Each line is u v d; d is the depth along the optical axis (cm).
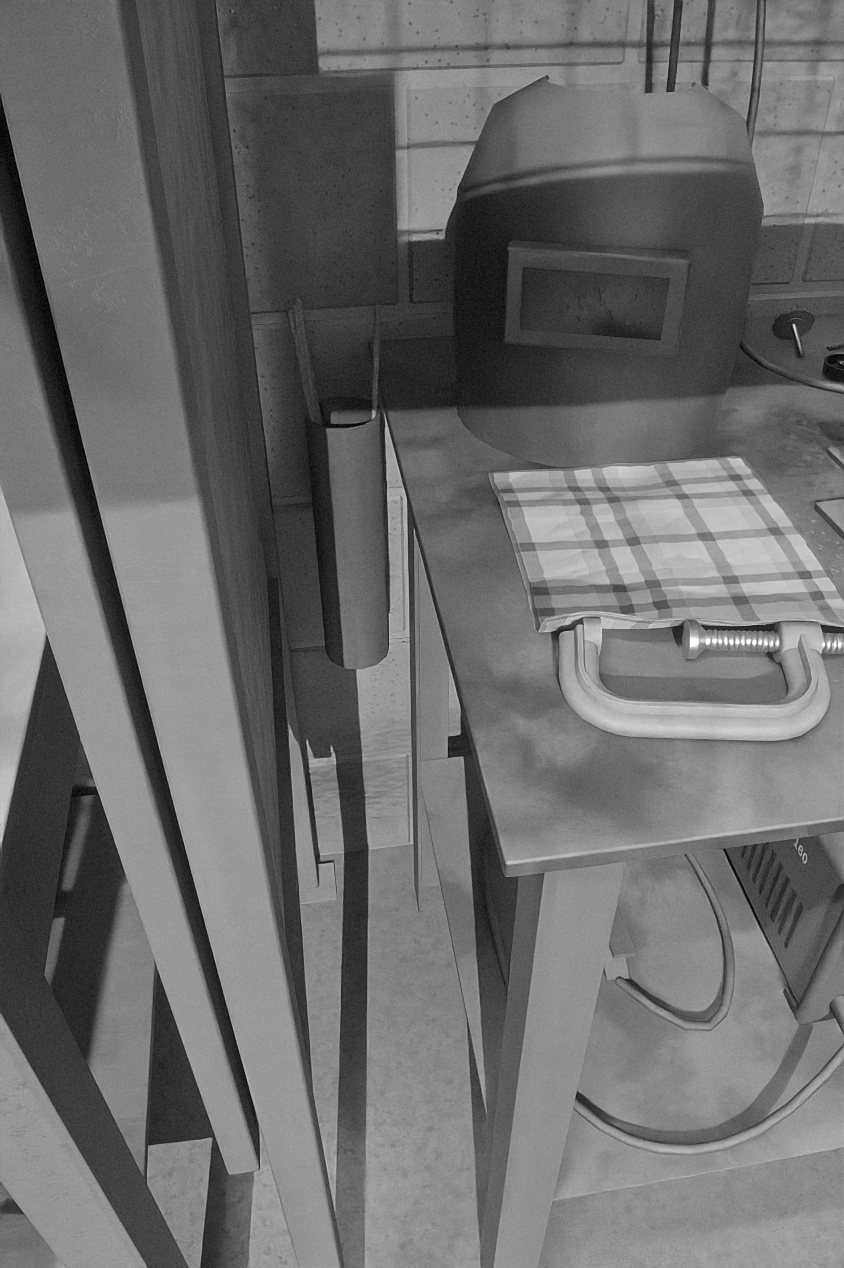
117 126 21.9
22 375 25.7
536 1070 66.1
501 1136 77.3
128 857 38.5
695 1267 102.2
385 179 86.2
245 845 38.3
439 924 135.6
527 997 60.0
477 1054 93.9
